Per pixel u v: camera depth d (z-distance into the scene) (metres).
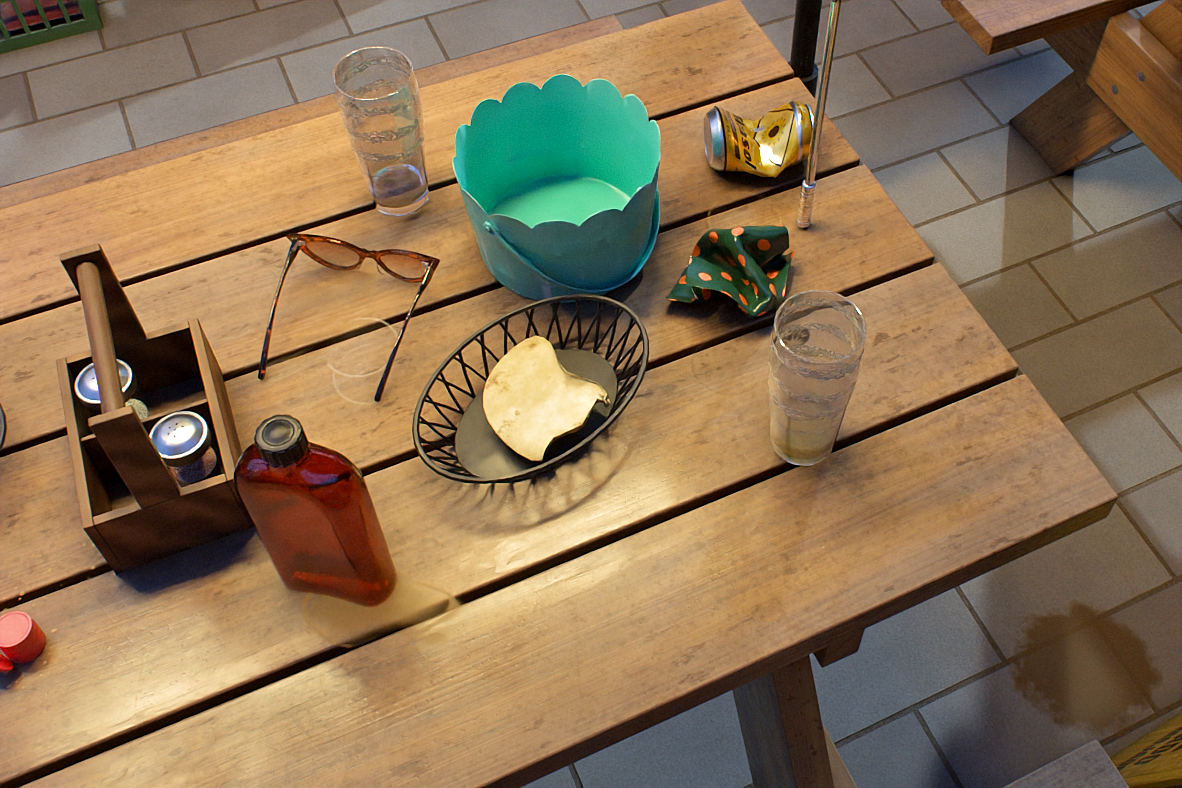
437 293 1.215
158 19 2.582
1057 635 1.822
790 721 1.165
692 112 1.377
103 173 1.720
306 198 1.285
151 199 1.278
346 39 2.561
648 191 1.155
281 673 0.991
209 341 1.173
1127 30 2.024
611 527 1.068
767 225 1.210
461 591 1.029
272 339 1.177
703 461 1.110
